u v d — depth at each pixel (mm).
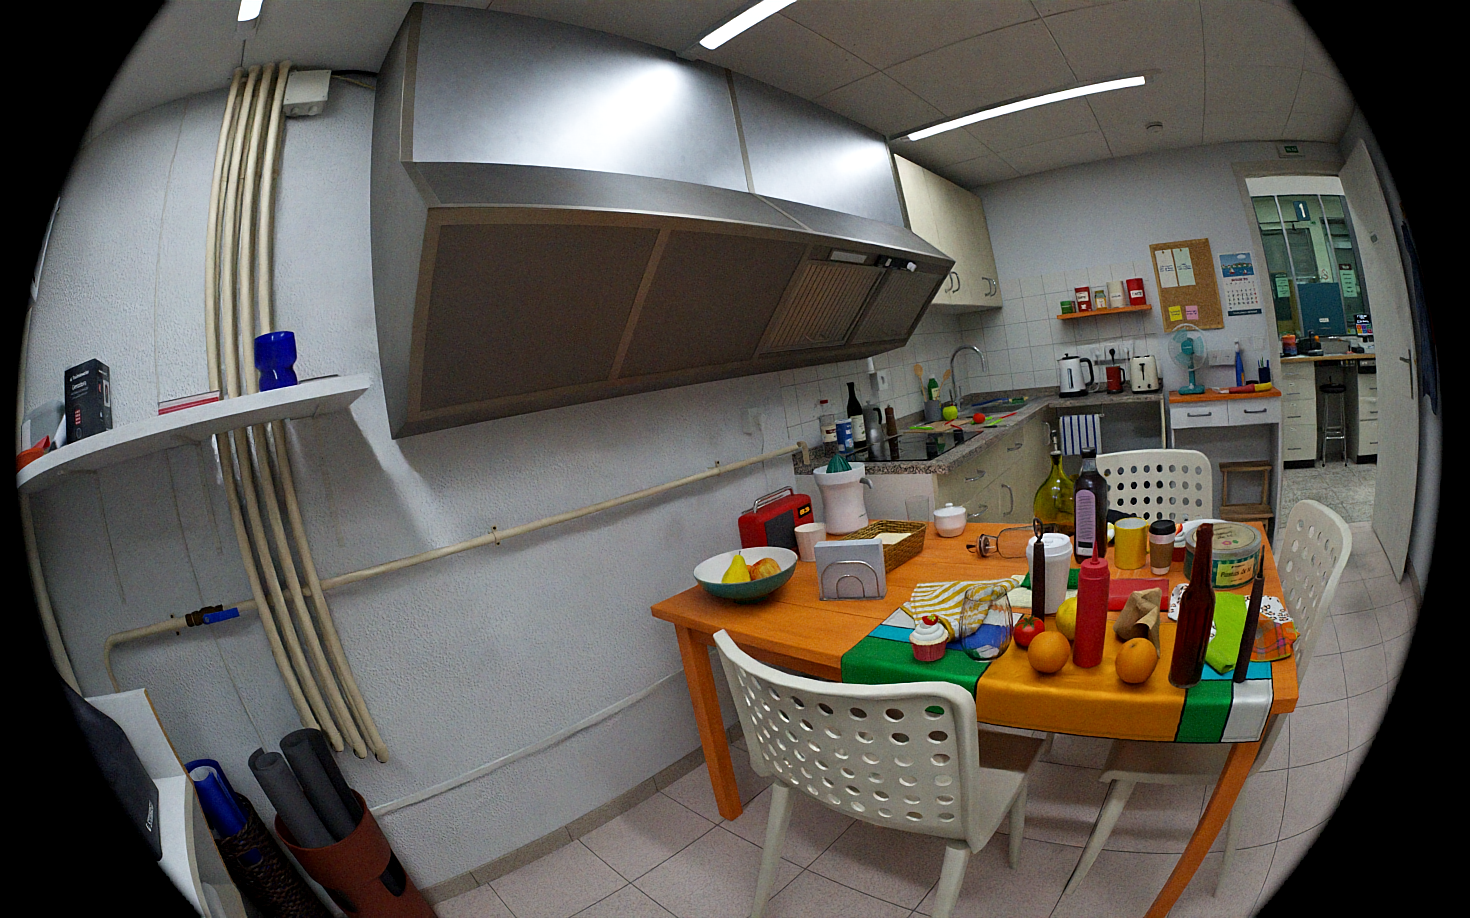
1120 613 758
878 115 1987
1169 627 718
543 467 1426
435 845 1065
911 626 1021
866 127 2096
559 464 1460
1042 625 821
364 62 969
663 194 1211
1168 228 2293
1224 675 528
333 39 815
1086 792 1121
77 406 448
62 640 338
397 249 906
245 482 827
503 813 1227
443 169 899
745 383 1967
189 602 742
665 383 1584
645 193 1169
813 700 716
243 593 852
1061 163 2584
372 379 1114
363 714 953
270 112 850
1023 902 829
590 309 1137
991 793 816
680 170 1371
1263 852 460
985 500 2033
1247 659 484
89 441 387
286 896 573
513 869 1197
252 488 841
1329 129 1019
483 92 980
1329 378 2465
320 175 986
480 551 1288
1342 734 549
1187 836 747
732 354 1592
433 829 1074
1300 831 375
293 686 846
